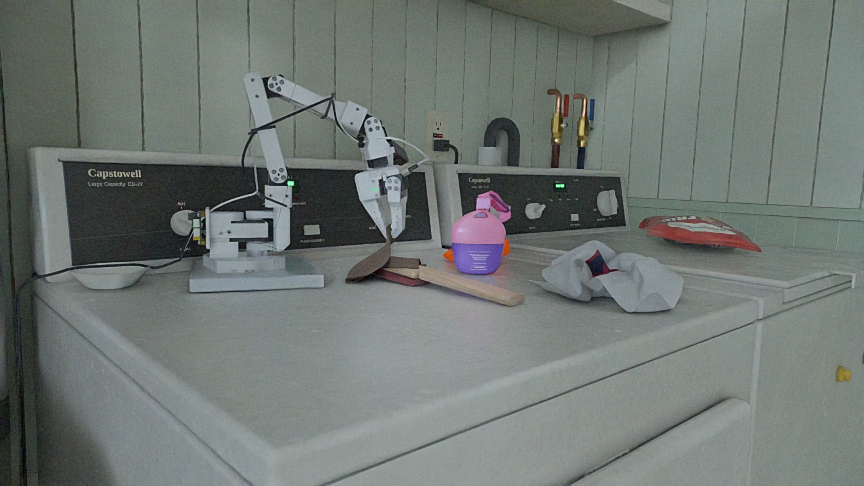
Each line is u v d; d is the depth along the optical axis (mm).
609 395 551
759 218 1433
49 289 741
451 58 1373
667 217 1252
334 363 472
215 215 776
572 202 1485
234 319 600
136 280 747
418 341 539
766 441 848
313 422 362
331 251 1035
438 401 403
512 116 1534
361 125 819
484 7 1426
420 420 390
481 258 892
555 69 1631
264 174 964
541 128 1618
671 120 1578
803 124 1357
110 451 564
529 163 1600
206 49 1004
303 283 760
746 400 782
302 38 1119
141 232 833
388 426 372
